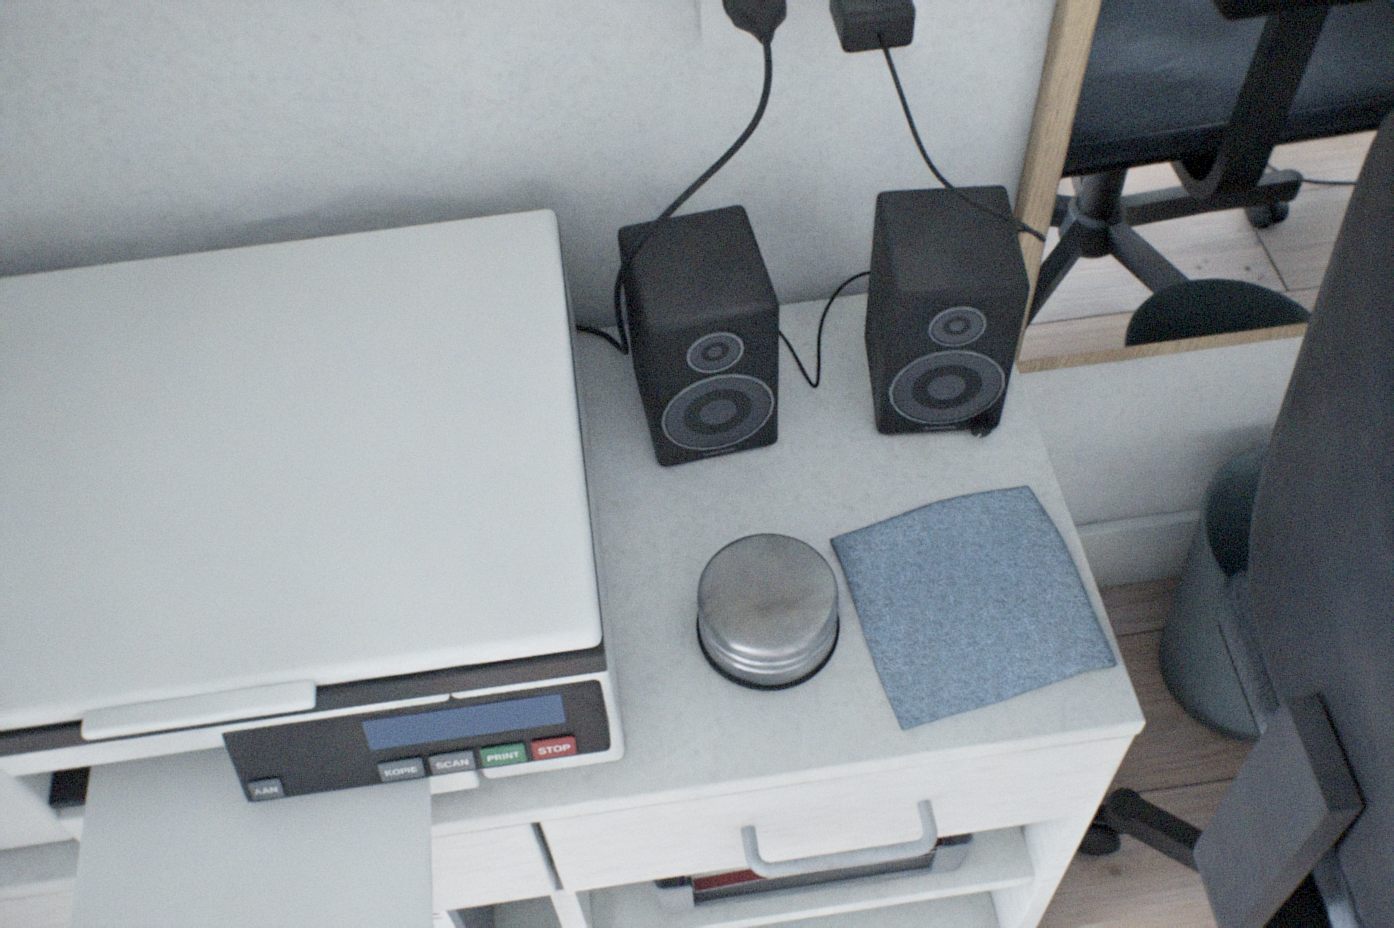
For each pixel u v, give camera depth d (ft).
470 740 2.515
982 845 3.709
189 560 2.485
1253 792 2.612
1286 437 2.514
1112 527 4.750
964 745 2.799
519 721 2.501
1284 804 2.469
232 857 2.520
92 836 2.555
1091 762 2.958
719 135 3.148
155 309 2.861
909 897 3.652
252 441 2.642
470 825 2.765
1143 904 4.375
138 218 3.111
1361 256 2.053
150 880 2.500
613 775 2.792
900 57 3.040
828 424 3.302
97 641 2.393
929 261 2.911
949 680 2.869
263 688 2.340
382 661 2.350
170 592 2.446
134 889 2.491
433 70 2.900
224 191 3.083
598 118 3.061
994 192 3.027
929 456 3.234
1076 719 2.823
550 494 2.539
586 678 2.472
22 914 2.826
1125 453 4.444
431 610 2.402
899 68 3.064
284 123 2.957
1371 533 2.094
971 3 2.950
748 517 3.152
